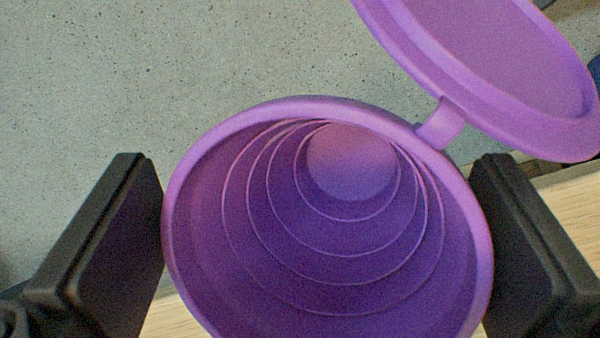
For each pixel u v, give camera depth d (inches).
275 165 5.34
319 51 41.26
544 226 2.68
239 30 42.67
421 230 4.36
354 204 6.41
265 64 42.61
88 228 2.67
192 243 4.04
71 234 2.62
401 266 4.61
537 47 4.11
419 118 40.15
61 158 49.54
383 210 5.73
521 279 2.73
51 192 50.56
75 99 47.97
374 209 5.88
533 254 2.59
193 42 43.92
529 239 2.65
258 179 4.95
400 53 2.73
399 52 2.73
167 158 46.54
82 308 2.49
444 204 3.71
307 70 41.78
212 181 3.98
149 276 3.47
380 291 4.57
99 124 47.77
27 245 52.53
